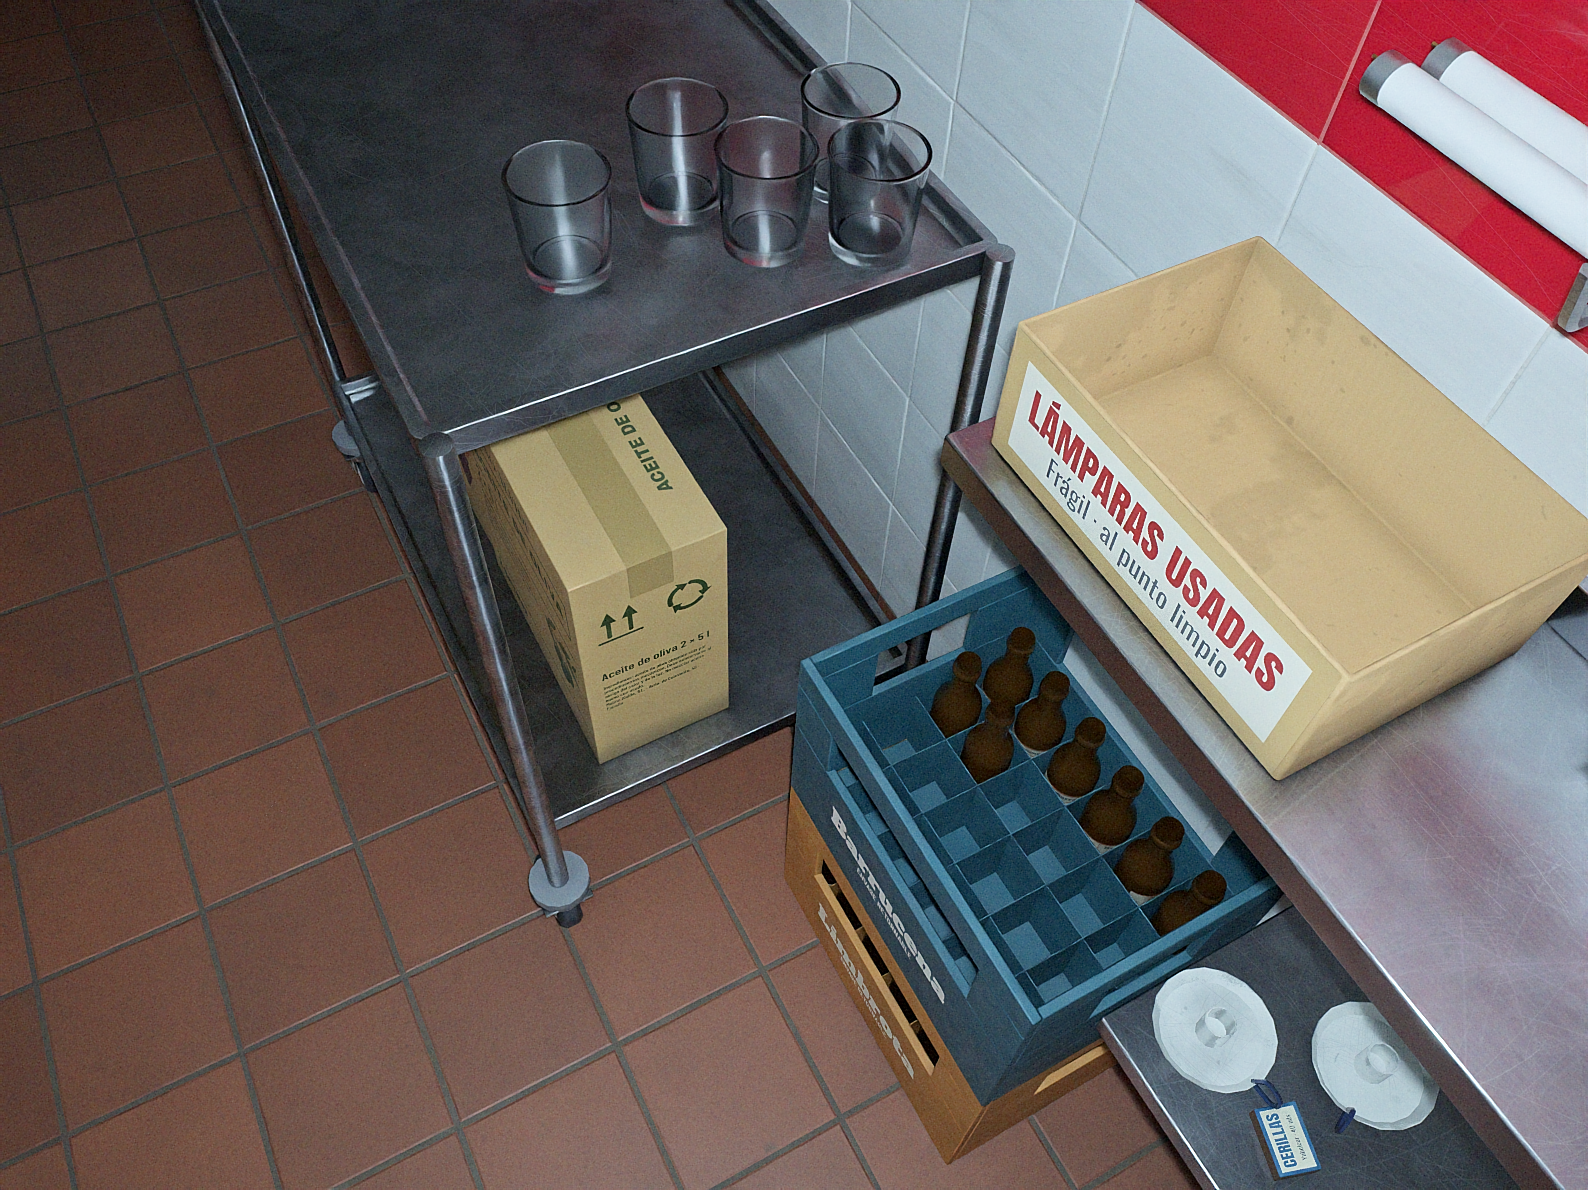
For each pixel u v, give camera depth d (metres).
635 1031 1.528
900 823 1.131
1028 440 0.826
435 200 1.074
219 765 1.720
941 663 1.369
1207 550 0.698
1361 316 0.859
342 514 1.990
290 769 1.721
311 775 1.716
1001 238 1.216
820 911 1.529
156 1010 1.522
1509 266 0.747
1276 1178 0.981
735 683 1.536
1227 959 1.092
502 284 1.013
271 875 1.629
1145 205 1.013
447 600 1.594
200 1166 1.421
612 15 1.260
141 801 1.684
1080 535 0.812
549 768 1.457
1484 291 0.768
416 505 1.685
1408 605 0.797
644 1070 1.501
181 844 1.650
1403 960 0.662
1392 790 0.722
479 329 0.981
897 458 1.615
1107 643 0.784
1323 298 0.814
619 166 1.112
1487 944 0.669
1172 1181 1.449
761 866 1.661
